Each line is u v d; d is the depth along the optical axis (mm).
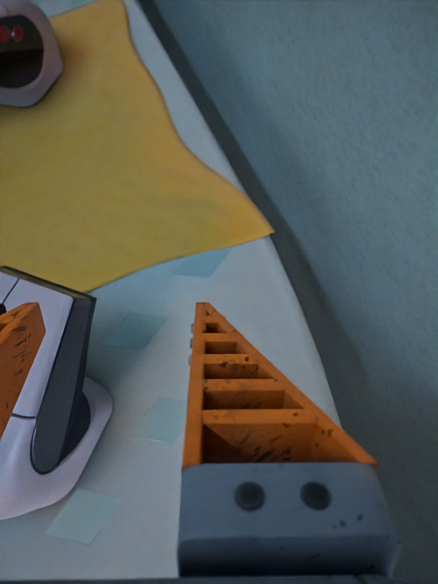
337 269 329
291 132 312
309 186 319
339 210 285
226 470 70
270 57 296
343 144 245
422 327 240
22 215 321
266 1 269
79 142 352
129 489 227
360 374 373
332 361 441
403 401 306
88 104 374
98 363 261
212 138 344
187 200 313
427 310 228
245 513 64
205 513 64
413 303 239
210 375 102
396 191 213
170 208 312
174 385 251
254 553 63
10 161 349
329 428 79
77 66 400
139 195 320
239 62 360
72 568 212
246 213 303
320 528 62
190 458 72
